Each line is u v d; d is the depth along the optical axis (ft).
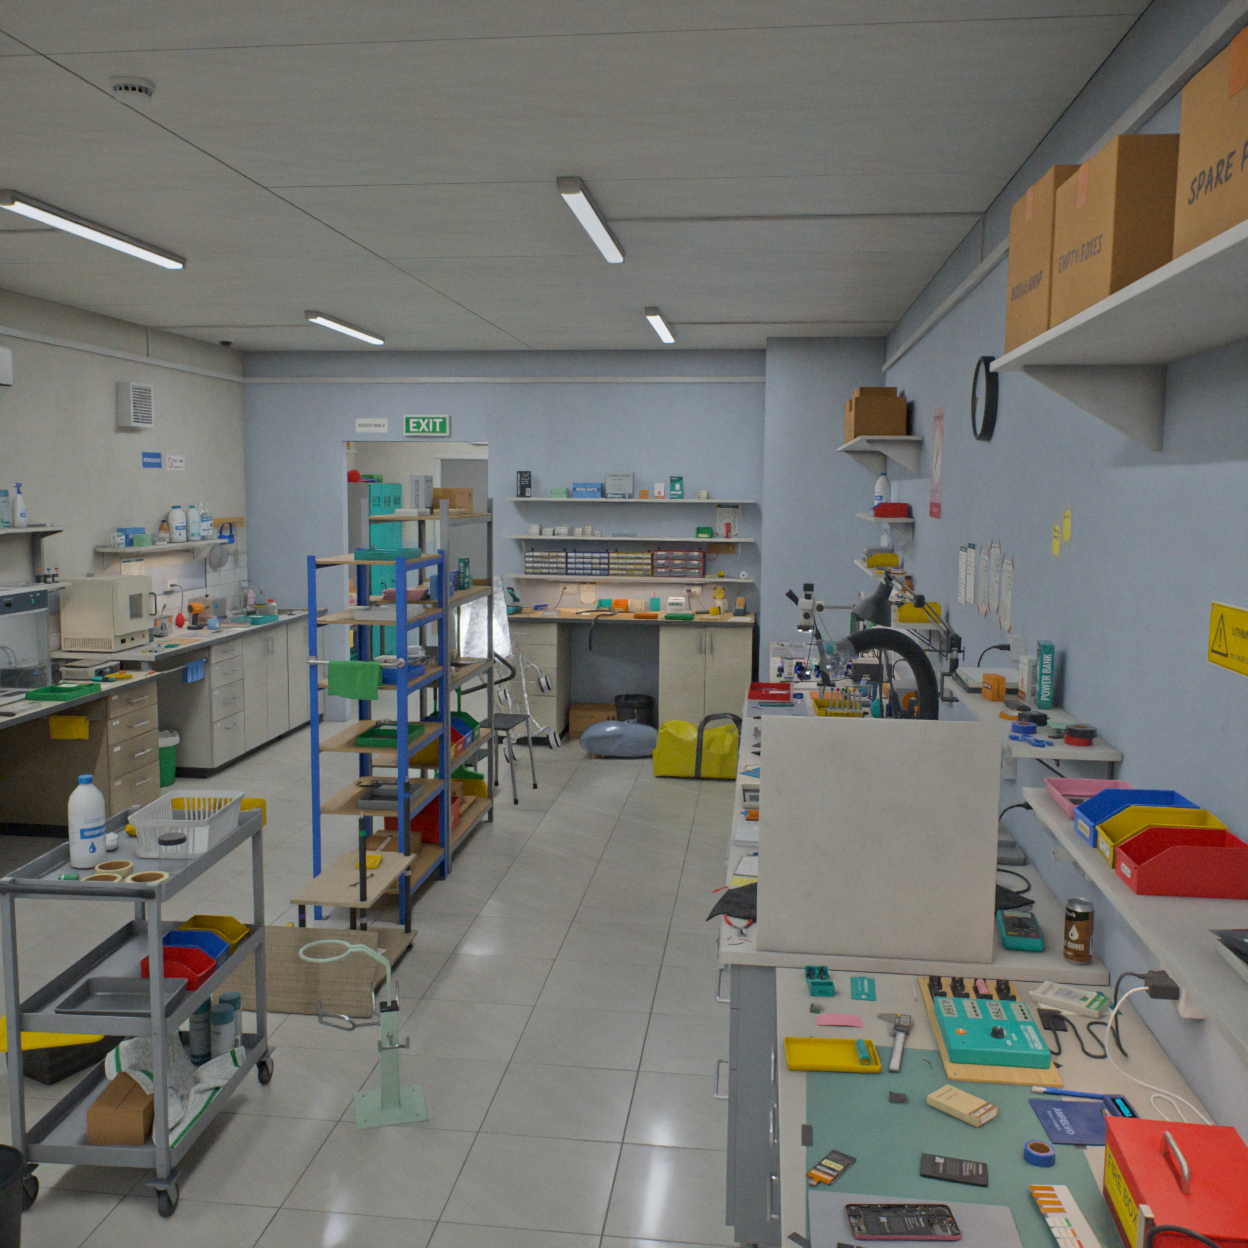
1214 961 4.822
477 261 16.745
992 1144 5.948
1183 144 4.550
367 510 17.334
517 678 26.389
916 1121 6.157
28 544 20.361
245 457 28.725
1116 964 7.971
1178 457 6.991
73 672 19.615
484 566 36.355
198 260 16.876
